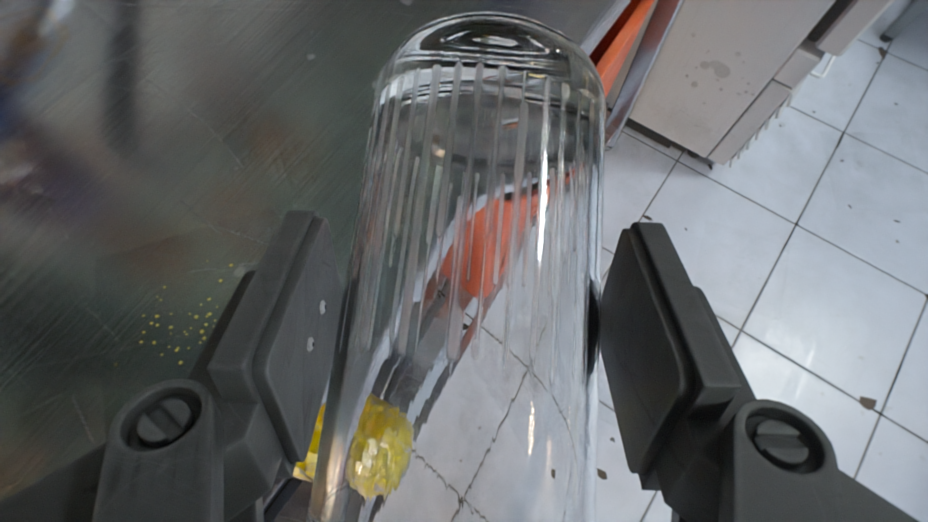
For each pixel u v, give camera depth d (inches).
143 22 15.02
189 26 14.92
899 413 42.80
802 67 36.43
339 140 13.41
